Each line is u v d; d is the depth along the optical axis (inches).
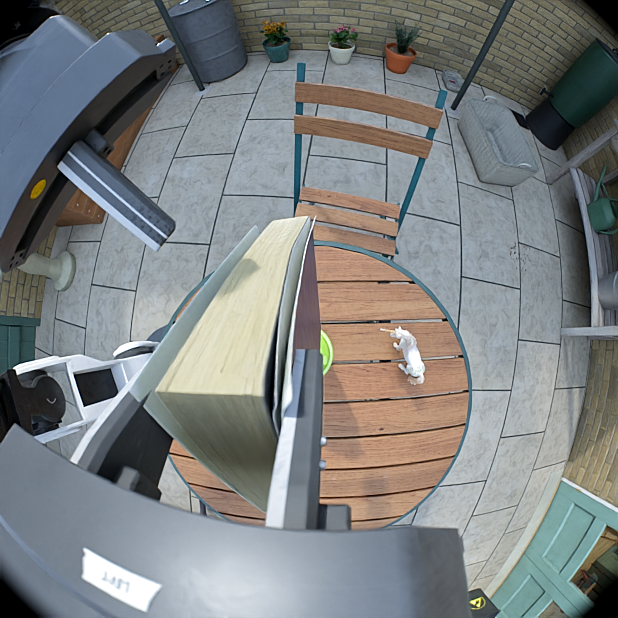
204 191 53.66
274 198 52.65
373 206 33.08
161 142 56.07
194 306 4.05
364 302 21.35
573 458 41.03
